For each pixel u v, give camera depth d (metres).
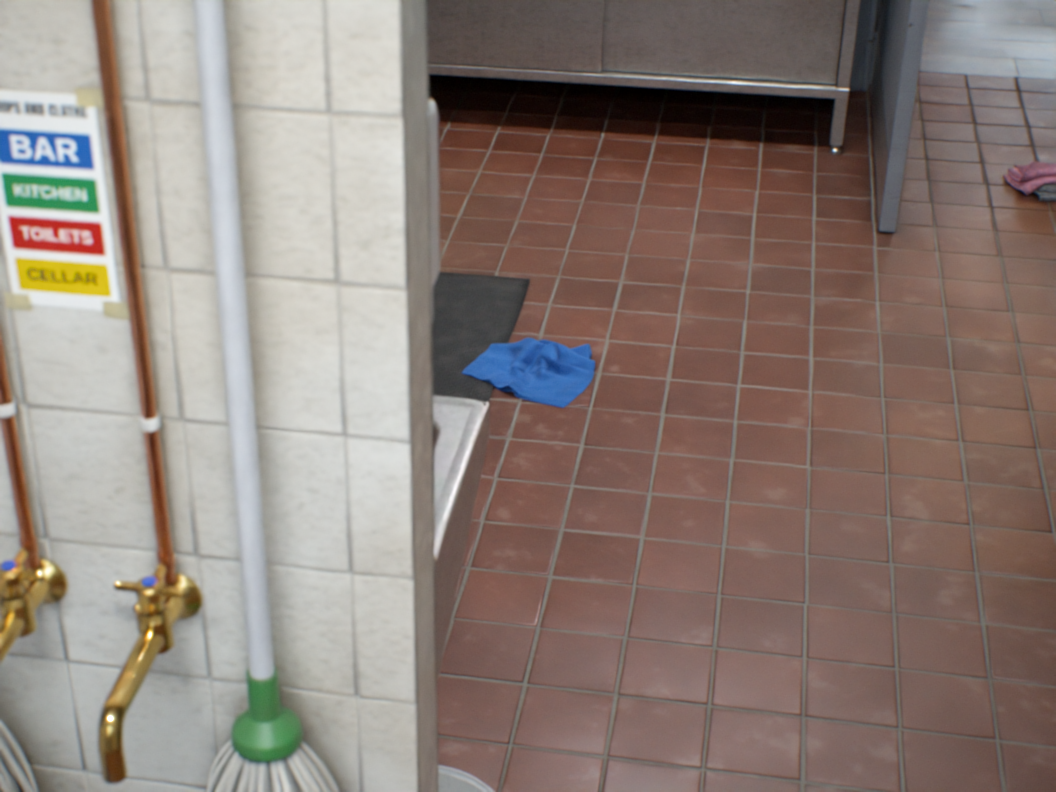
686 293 4.106
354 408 1.493
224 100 1.307
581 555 3.178
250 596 1.552
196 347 1.491
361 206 1.388
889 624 2.994
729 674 2.879
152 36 1.344
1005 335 3.916
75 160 1.414
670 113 5.143
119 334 1.499
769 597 3.064
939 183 4.675
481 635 2.973
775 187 4.655
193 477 1.567
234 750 1.662
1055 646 2.939
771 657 2.917
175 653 1.687
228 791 1.662
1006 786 2.646
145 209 1.428
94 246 1.454
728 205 4.554
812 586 3.093
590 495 3.353
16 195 1.442
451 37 4.886
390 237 1.397
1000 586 3.089
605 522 3.273
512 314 4.003
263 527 1.582
